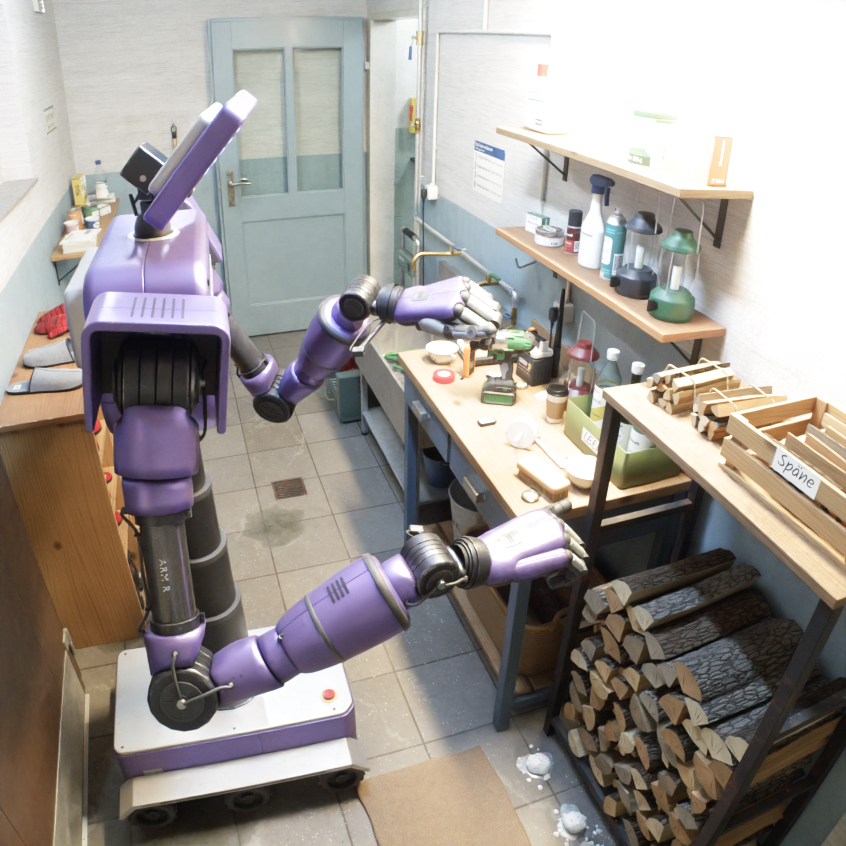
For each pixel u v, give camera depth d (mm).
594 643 1719
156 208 1062
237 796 1767
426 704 2171
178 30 3581
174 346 1001
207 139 1025
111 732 1990
